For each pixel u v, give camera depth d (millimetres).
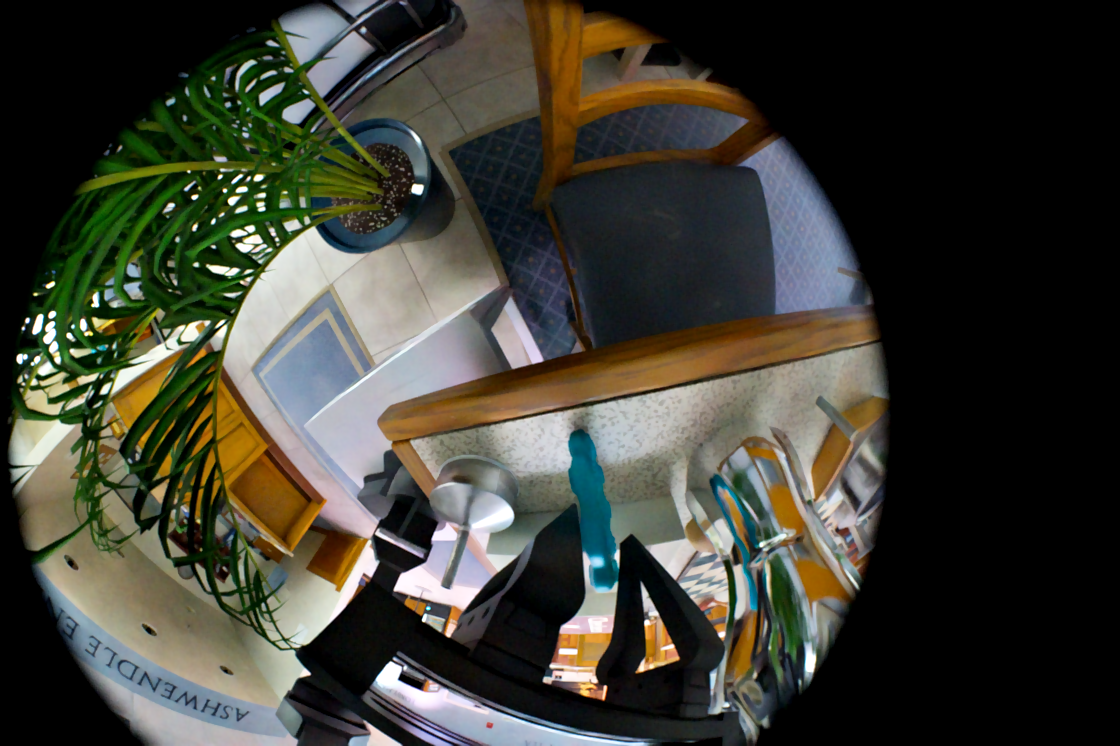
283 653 1588
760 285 139
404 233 438
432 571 2844
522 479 195
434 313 863
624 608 71
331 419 457
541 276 667
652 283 241
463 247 681
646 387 115
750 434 81
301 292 950
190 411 116
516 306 637
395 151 310
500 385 154
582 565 58
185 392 110
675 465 136
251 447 1767
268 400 1618
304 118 333
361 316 955
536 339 806
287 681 1274
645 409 123
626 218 202
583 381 129
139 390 863
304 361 1227
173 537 1804
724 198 101
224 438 1546
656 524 142
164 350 1028
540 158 418
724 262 162
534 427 160
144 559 1270
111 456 1013
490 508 173
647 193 165
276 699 1033
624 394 124
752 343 67
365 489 520
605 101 66
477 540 289
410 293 837
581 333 568
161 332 1770
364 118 396
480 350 281
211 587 77
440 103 342
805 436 61
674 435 124
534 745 1597
